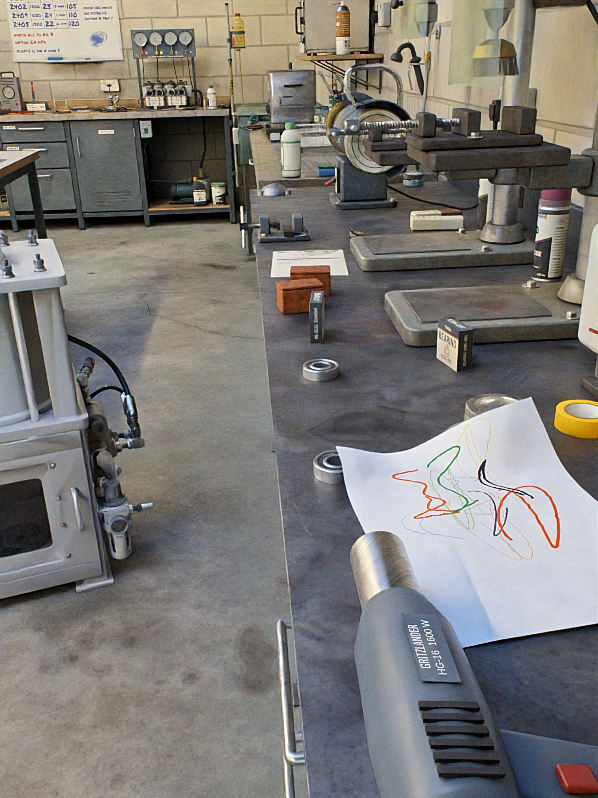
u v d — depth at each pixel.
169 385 3.322
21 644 1.872
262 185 2.620
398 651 0.446
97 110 6.319
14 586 1.978
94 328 4.062
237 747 1.574
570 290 1.161
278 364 1.048
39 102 6.445
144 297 4.567
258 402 3.131
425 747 0.385
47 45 6.430
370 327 1.179
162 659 1.808
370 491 0.731
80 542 1.996
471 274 1.439
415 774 0.376
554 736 0.472
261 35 6.522
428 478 0.753
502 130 1.107
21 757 1.572
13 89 6.349
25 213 6.969
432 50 2.647
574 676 0.515
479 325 1.087
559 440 0.822
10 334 1.797
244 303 4.399
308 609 0.583
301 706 0.497
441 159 0.999
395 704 0.415
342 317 1.228
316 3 3.647
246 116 5.077
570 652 0.535
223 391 3.245
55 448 1.876
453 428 0.779
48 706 1.691
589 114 1.489
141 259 5.439
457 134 1.079
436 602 0.584
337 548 0.654
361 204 2.069
